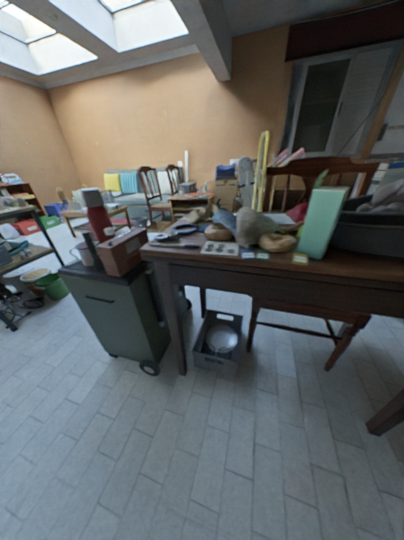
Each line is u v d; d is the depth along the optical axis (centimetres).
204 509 55.6
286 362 94.1
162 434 71.5
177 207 227.4
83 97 335.9
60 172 390.7
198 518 54.2
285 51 234.4
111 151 375.1
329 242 43.4
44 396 85.7
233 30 229.0
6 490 60.9
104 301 68.8
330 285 41.0
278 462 63.4
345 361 93.0
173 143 332.0
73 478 62.5
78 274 66.4
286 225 61.3
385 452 64.2
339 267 37.0
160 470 63.1
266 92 259.9
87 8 209.5
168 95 296.0
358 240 38.0
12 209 114.6
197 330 114.9
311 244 39.7
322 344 102.0
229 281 49.2
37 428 75.2
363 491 57.0
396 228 34.5
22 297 154.4
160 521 54.1
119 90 312.8
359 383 83.8
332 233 41.4
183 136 321.1
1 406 83.0
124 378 91.1
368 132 250.6
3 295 123.3
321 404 77.5
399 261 37.8
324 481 59.2
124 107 324.5
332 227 35.8
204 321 104.5
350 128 264.5
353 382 84.3
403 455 63.3
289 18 214.5
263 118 276.0
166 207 246.0
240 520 53.6
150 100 307.1
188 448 67.6
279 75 247.3
